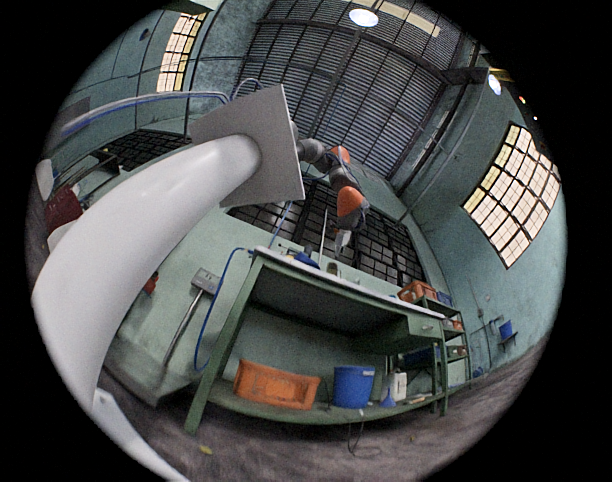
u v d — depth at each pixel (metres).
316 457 0.200
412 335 0.709
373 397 0.860
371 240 2.516
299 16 2.440
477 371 0.720
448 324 1.093
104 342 0.065
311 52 4.130
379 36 2.401
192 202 0.204
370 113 5.424
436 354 0.820
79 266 0.054
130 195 0.119
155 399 0.201
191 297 1.021
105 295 0.078
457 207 2.775
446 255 2.839
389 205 4.134
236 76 5.782
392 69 3.538
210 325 0.950
